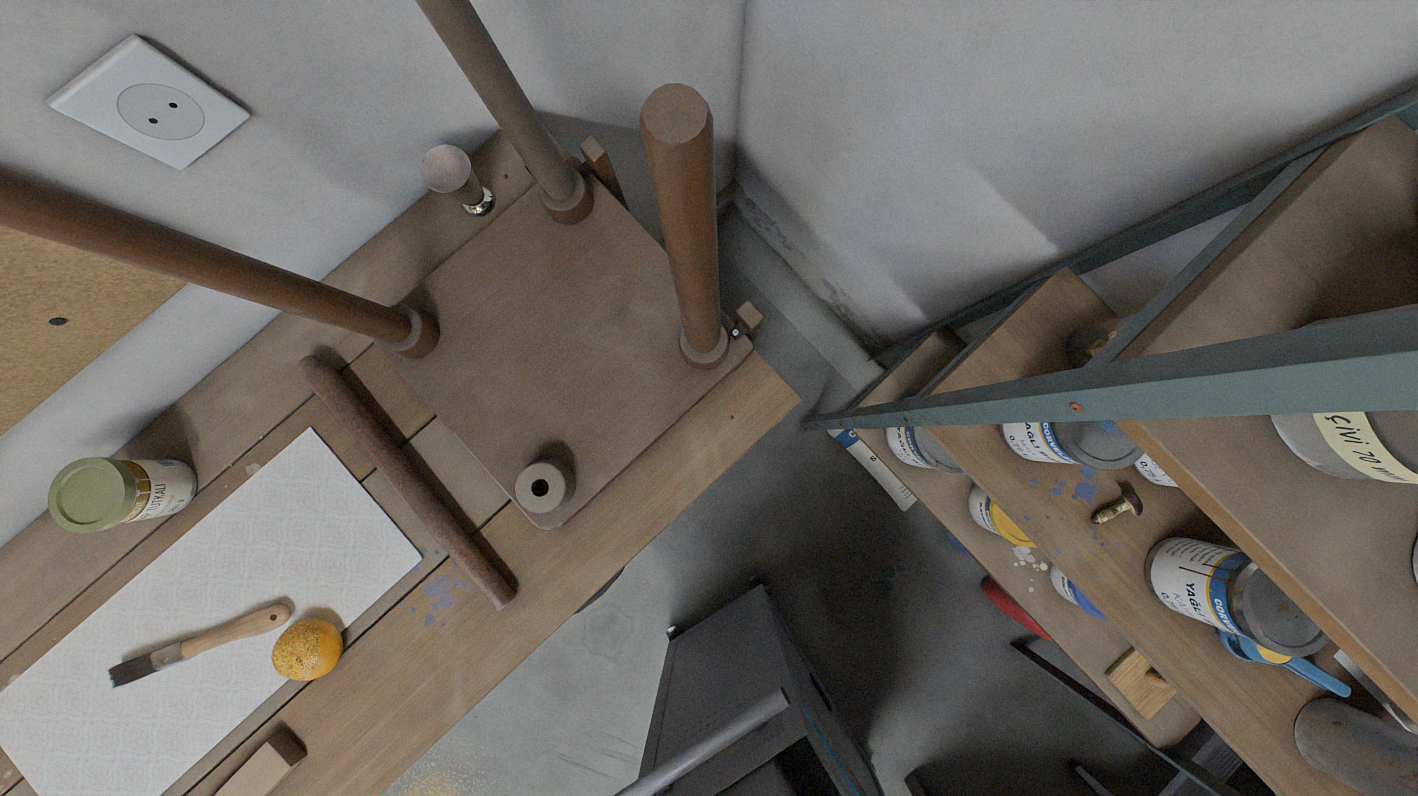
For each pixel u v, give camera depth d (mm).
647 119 161
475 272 587
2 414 438
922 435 831
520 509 564
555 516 562
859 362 1479
